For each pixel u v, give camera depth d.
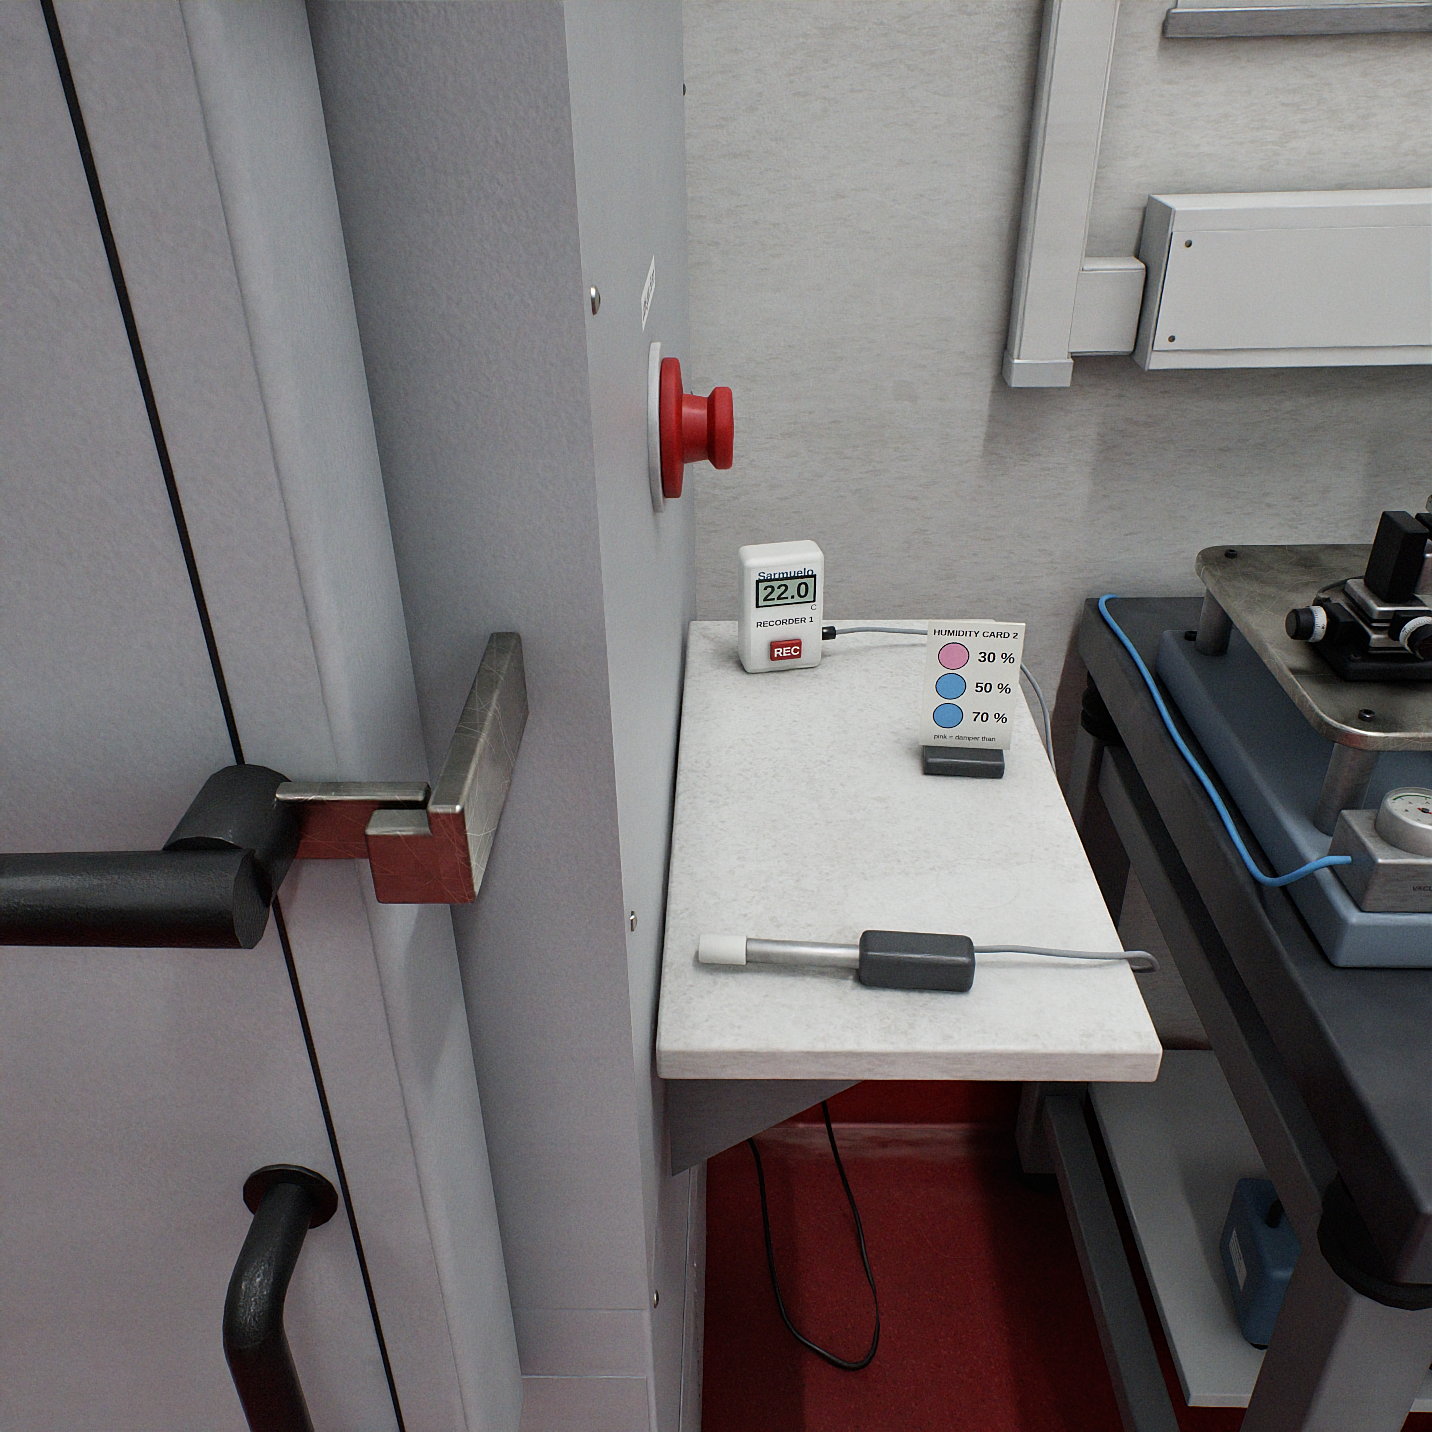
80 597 0.314
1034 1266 1.488
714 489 1.222
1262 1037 0.903
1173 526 1.233
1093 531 1.237
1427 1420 1.332
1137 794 1.165
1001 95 1.042
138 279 0.274
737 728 0.818
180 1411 0.494
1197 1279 1.261
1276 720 0.965
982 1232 1.528
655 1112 0.622
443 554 0.388
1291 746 0.933
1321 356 1.074
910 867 0.689
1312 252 1.030
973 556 1.253
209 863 0.305
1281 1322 0.819
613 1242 0.556
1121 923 1.490
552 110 0.324
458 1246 0.457
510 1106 0.513
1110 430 1.185
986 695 0.751
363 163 0.331
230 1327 0.388
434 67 0.320
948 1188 1.583
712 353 1.155
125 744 0.336
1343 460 1.196
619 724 0.445
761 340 1.148
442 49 0.317
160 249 0.270
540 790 0.433
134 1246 0.443
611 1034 0.492
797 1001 0.602
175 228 0.268
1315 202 1.022
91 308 0.277
